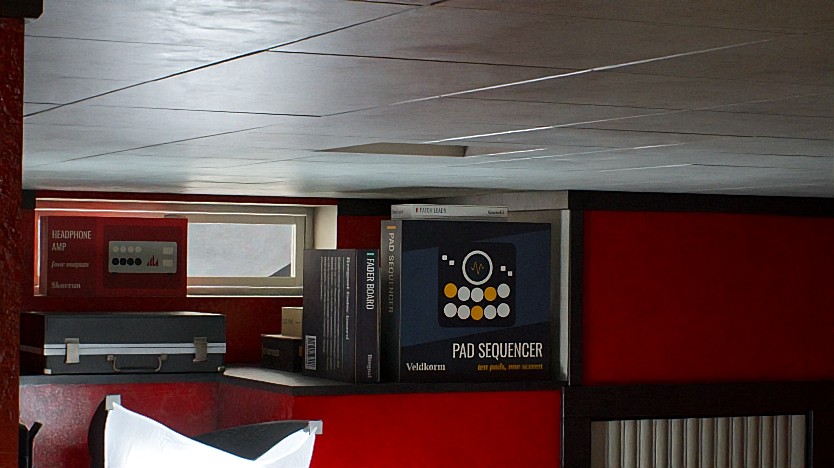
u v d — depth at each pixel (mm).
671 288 4374
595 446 4283
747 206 4458
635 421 4329
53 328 4244
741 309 4457
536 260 4249
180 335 4372
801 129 2332
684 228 4391
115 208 4869
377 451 4052
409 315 4113
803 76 1684
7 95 957
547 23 1339
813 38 1406
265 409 4120
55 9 1289
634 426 4328
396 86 1825
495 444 4174
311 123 2327
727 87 1797
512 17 1309
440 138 2575
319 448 3994
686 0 1212
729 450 4440
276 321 4885
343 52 1536
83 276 4678
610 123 2274
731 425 4442
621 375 4314
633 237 4331
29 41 1481
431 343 4135
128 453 3571
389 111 2126
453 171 3486
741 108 2039
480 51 1518
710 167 3233
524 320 4234
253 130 2456
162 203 4923
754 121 2215
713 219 4426
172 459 3579
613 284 4307
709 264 4420
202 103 2048
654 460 4350
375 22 1344
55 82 1821
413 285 4117
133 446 3569
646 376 4343
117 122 2329
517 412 4198
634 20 1313
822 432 4535
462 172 3521
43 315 4247
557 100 1961
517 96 1919
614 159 3027
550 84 1788
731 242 4447
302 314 4499
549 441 4232
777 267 4502
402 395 4078
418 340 4121
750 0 1208
